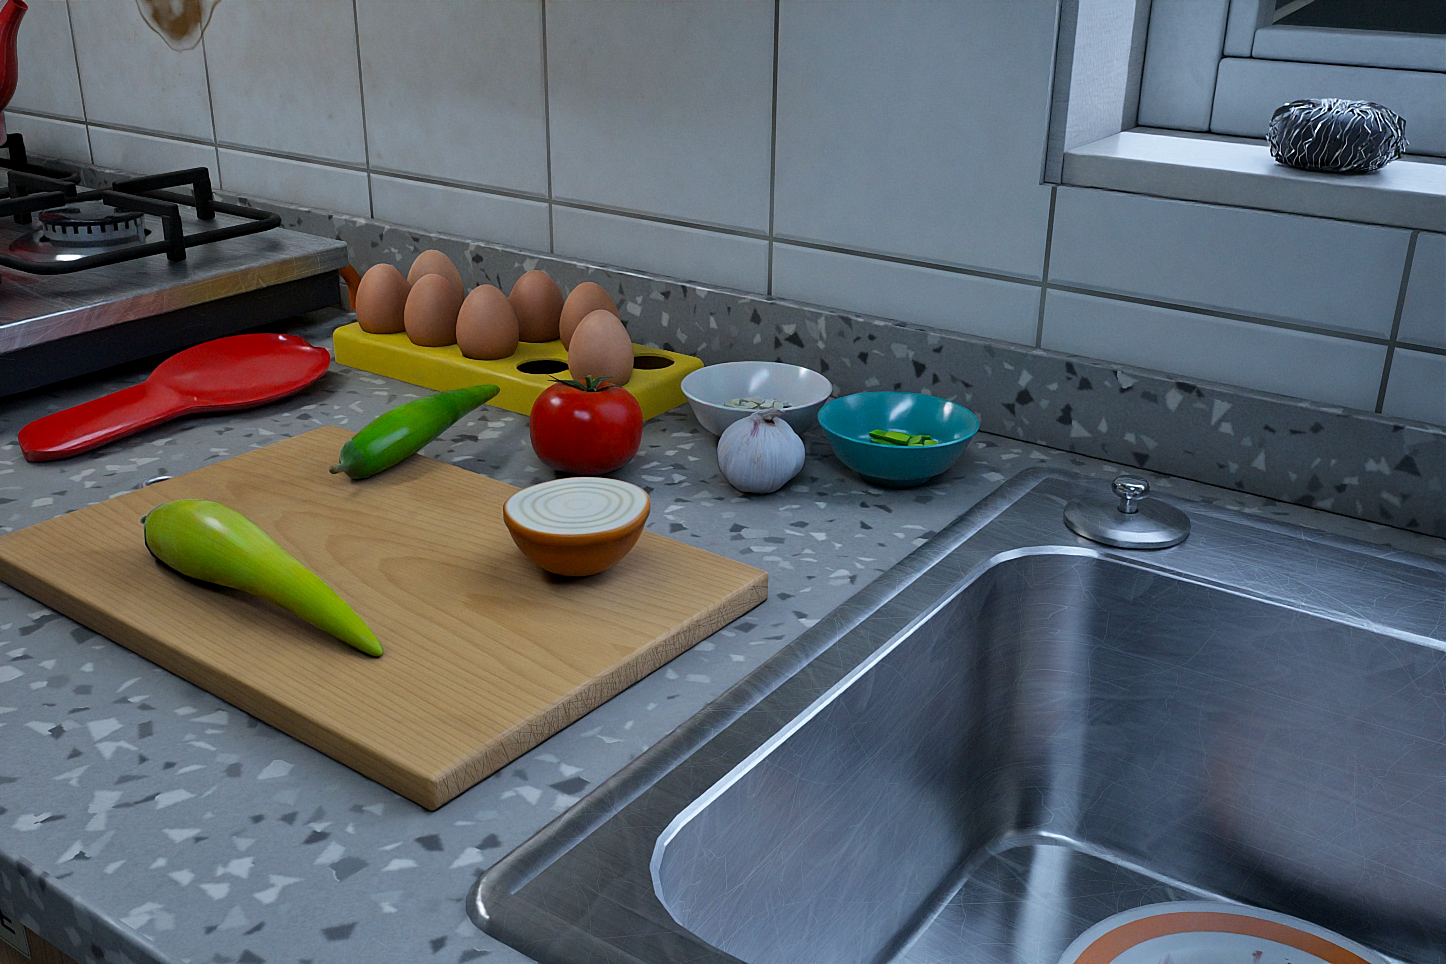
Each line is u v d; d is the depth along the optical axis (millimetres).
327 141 1196
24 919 511
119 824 522
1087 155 836
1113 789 773
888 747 666
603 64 1006
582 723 589
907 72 875
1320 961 687
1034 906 744
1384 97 845
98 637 650
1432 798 677
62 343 930
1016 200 861
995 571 737
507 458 860
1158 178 816
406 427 796
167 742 572
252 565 628
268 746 570
